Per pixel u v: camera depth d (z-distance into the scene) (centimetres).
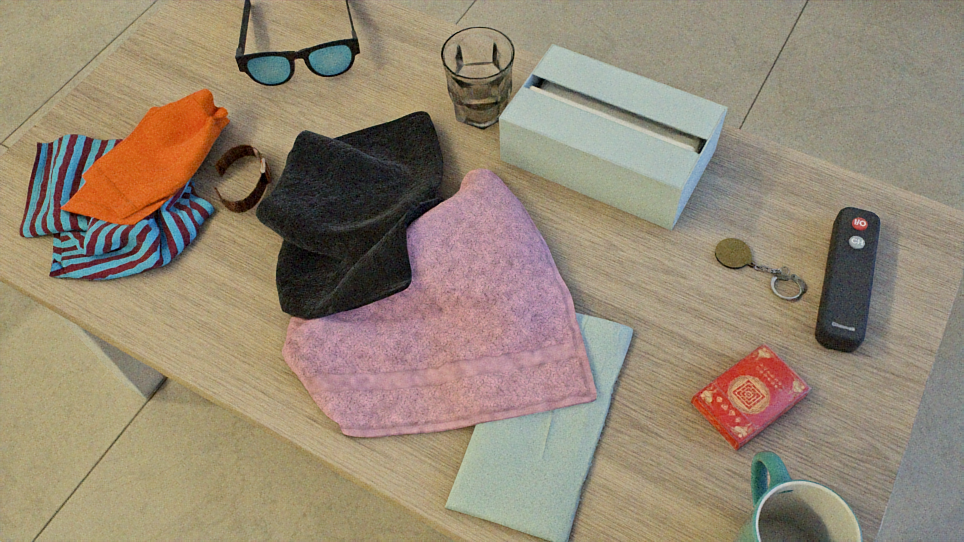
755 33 168.1
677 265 87.6
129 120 101.2
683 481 75.7
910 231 88.7
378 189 90.9
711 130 87.9
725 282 86.3
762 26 169.0
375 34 107.3
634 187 87.4
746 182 92.9
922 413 125.3
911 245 87.8
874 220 86.8
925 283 85.4
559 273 87.7
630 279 87.0
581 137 88.0
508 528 74.1
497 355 80.6
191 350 84.5
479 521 74.5
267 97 102.3
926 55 163.2
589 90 91.5
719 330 83.5
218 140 99.0
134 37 108.7
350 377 80.9
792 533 72.3
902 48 164.4
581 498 75.3
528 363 80.7
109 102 102.8
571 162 89.6
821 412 78.6
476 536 73.8
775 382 78.4
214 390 82.1
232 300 87.4
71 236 90.2
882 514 73.5
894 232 88.8
